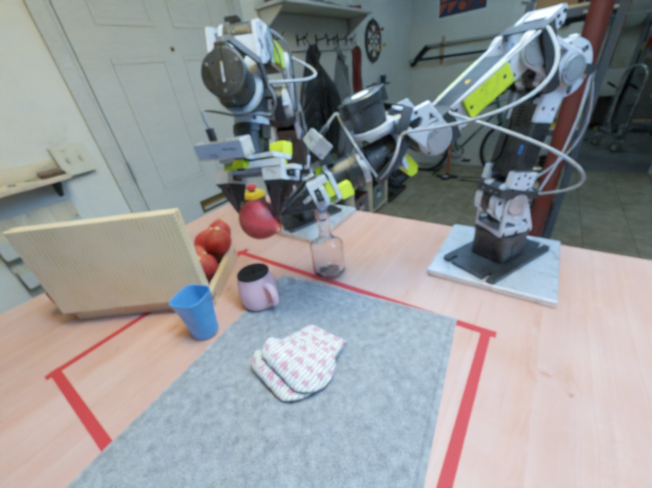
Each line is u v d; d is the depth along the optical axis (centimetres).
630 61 462.3
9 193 100.7
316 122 223.9
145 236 54.5
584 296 55.7
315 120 223.4
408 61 376.4
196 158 167.5
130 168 139.8
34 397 50.4
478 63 47.9
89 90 122.2
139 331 61.6
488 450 36.0
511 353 47.1
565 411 38.8
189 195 168.8
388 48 326.9
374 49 300.4
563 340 48.0
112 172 133.7
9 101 104.6
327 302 62.0
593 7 126.2
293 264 76.8
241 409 43.8
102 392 49.7
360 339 52.5
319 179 41.9
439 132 45.2
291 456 37.6
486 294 59.1
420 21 354.8
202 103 163.5
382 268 70.8
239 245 89.4
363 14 241.4
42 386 52.2
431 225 86.2
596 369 43.2
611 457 34.0
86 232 53.8
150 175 149.0
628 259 63.3
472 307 56.5
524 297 56.1
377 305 59.4
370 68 304.2
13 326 68.0
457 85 48.3
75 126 120.9
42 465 40.6
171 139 153.8
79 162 121.8
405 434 38.2
